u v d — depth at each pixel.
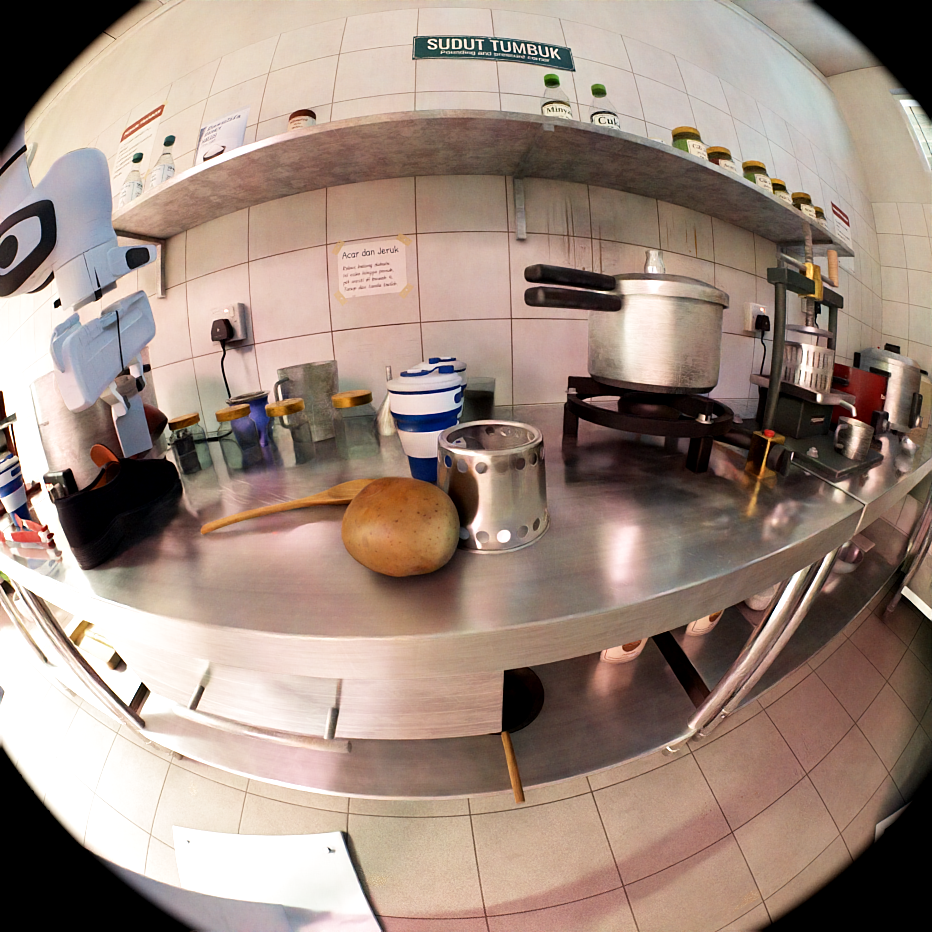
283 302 0.632
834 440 0.368
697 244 0.676
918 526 0.626
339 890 0.222
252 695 0.218
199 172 0.315
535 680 0.663
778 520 0.265
